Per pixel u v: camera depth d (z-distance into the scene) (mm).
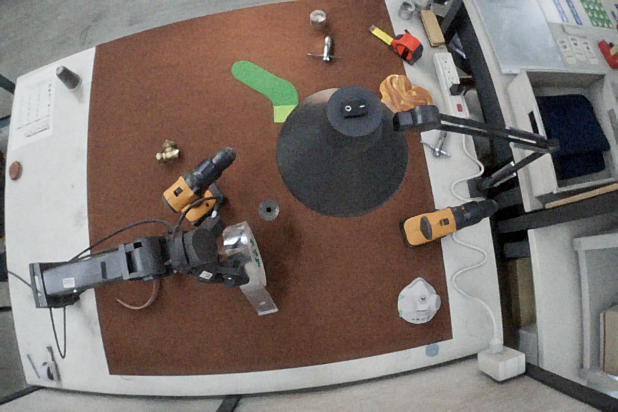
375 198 408
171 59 1039
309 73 1031
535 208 837
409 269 952
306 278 948
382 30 1056
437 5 1924
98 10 1926
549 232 828
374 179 383
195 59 1038
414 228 914
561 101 859
